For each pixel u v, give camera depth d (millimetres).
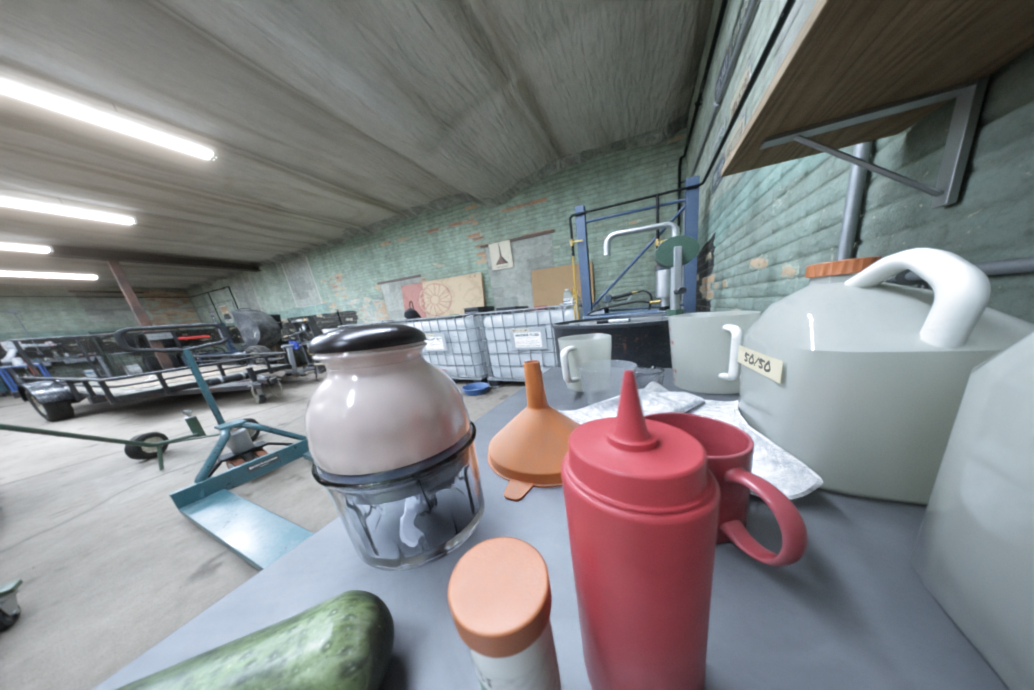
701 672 102
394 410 169
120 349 7396
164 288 8092
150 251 4843
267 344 5591
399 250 4475
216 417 1638
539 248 3513
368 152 2578
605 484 83
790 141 430
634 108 2287
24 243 3832
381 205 3802
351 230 4651
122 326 7432
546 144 2724
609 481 82
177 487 1590
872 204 499
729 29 1285
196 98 1860
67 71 1602
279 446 2039
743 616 151
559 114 2305
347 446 164
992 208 329
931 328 184
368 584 189
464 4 1446
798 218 743
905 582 161
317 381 4467
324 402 169
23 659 761
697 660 97
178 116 1986
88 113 1740
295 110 2012
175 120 2035
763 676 127
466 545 214
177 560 1059
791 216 776
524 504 254
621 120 2412
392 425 167
